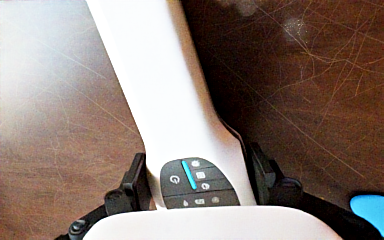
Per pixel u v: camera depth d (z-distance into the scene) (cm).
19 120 24.8
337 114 18.2
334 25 16.3
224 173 15.0
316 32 16.6
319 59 17.2
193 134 14.3
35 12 20.4
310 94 18.1
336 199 20.5
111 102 21.9
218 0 17.2
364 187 19.7
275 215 10.4
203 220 10.6
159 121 14.5
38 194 28.0
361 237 11.0
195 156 14.8
